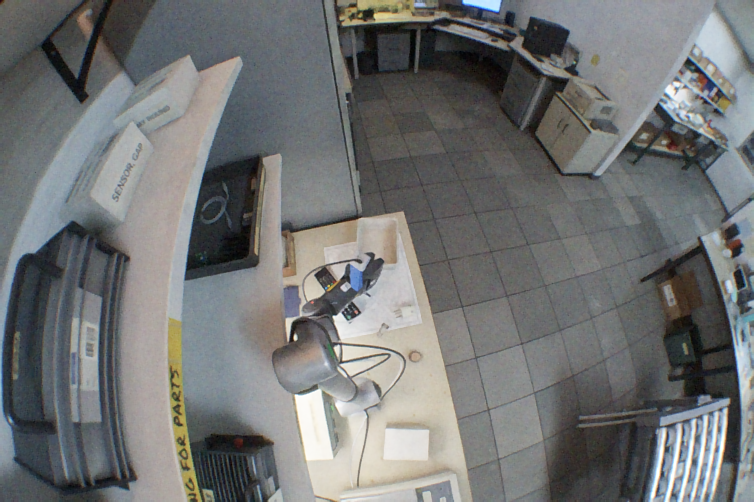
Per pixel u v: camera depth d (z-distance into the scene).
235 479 0.270
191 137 0.242
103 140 0.187
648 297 1.567
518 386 1.416
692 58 0.803
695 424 0.542
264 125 0.528
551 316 1.569
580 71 1.604
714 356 1.057
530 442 1.275
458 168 2.053
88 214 0.168
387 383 0.731
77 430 0.081
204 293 0.455
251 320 0.434
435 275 1.705
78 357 0.101
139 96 0.222
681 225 1.851
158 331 0.157
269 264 0.473
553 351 1.481
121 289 0.171
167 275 0.174
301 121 0.547
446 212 1.886
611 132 1.486
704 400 0.680
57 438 0.062
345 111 0.550
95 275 0.139
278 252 0.483
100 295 0.142
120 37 0.195
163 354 0.150
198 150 0.230
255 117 0.500
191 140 0.239
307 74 0.437
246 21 0.293
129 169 0.202
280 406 0.379
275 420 0.371
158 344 0.153
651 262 1.687
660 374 1.312
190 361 0.405
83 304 0.117
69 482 0.053
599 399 1.324
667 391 1.245
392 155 2.120
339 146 0.648
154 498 0.107
